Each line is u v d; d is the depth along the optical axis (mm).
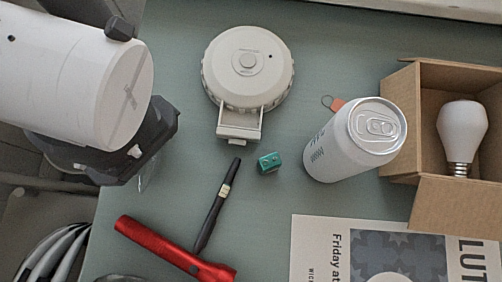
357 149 269
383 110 276
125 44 155
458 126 393
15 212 712
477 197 355
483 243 407
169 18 488
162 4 494
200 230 401
